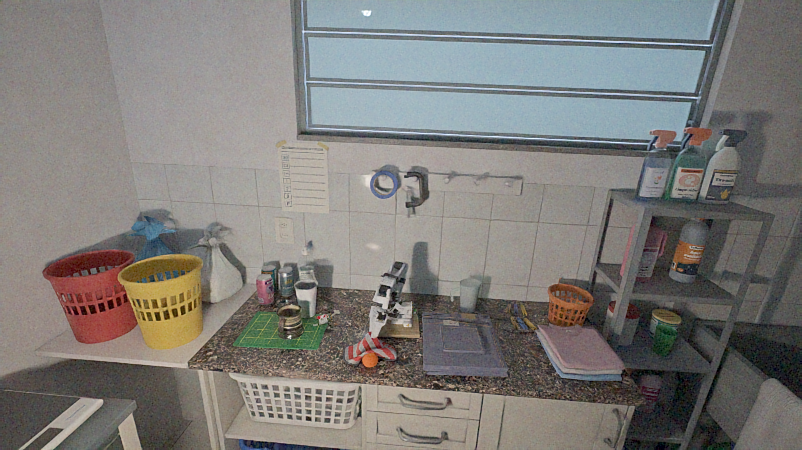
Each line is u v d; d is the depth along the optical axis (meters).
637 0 1.301
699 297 1.291
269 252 1.652
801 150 1.367
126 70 1.444
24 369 1.186
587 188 1.464
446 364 1.158
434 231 1.566
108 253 1.354
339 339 1.315
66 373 1.330
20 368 1.174
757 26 1.252
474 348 1.226
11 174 1.117
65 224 1.295
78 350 1.214
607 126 1.442
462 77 1.422
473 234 1.559
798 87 1.302
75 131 1.311
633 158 1.418
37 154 1.188
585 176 1.453
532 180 1.472
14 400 0.968
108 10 1.378
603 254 1.547
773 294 1.552
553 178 1.464
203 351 1.222
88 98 1.353
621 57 1.362
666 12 1.307
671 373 1.709
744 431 1.290
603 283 1.589
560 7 1.325
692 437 1.743
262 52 1.388
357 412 1.422
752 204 1.439
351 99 1.476
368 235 1.593
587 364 1.157
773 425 1.187
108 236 1.475
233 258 1.675
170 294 1.174
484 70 1.409
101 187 1.430
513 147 1.425
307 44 1.417
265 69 1.407
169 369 1.884
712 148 1.387
